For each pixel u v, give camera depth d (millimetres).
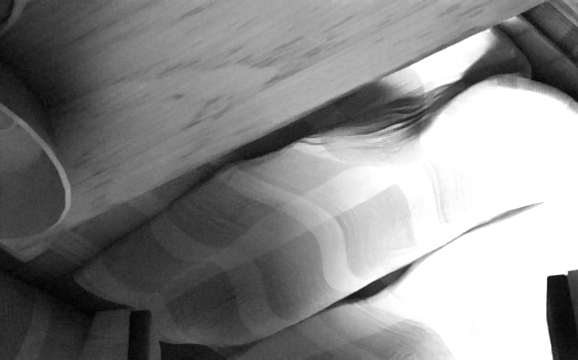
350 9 423
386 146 1006
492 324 1186
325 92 456
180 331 1312
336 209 1153
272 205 1168
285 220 1185
